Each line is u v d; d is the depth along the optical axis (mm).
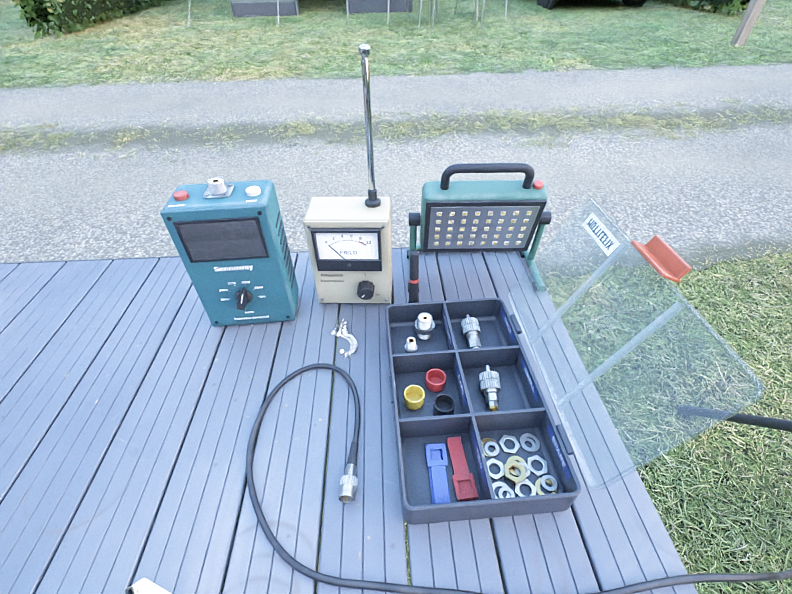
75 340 445
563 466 306
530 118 2982
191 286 517
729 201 2042
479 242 486
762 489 998
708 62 4081
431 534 294
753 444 1086
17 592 273
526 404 369
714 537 922
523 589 269
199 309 478
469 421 336
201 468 334
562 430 315
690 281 1579
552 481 315
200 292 416
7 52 5133
